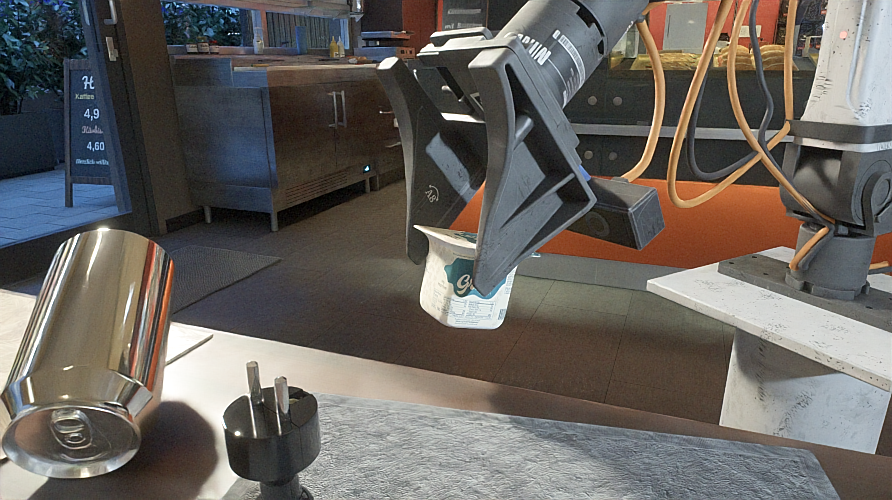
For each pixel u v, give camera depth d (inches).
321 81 135.83
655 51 15.12
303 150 132.45
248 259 112.34
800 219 22.71
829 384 20.94
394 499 9.96
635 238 13.35
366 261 111.63
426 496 10.02
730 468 10.63
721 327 83.10
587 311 88.80
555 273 101.37
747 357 23.09
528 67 10.50
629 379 69.93
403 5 189.94
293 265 109.81
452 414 12.33
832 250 21.05
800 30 169.52
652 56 15.19
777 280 23.15
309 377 14.14
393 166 176.74
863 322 20.26
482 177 15.32
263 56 151.47
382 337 81.06
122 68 116.58
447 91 15.41
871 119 18.87
